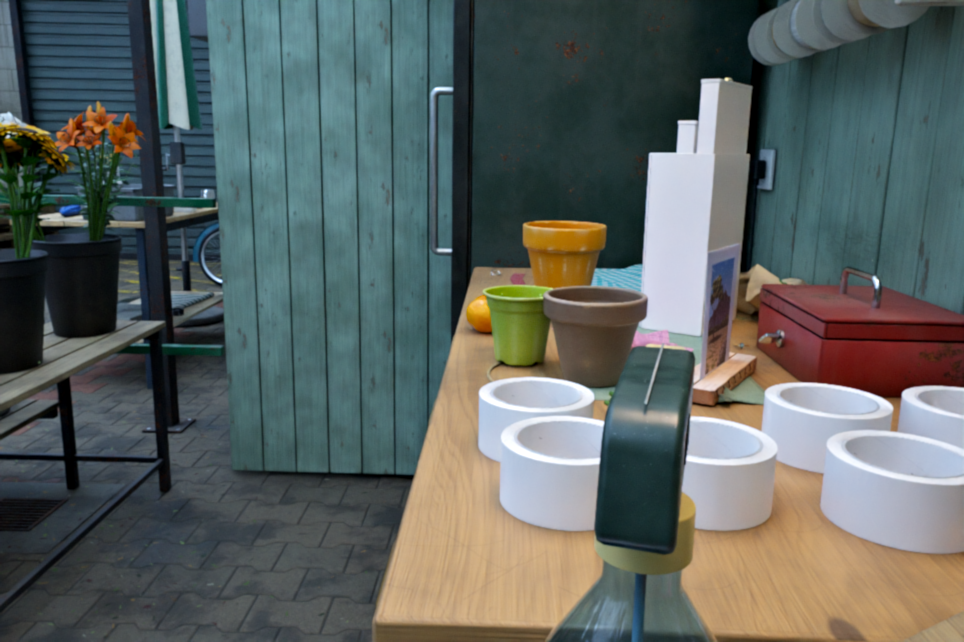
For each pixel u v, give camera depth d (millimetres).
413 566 502
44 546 2346
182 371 4144
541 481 550
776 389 720
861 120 1279
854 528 553
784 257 1612
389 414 2780
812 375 880
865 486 543
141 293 3738
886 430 660
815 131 1470
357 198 2632
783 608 464
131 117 7806
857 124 1296
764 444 585
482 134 1769
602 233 1329
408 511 577
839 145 1363
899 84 1164
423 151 2588
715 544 537
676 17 1703
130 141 2234
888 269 1179
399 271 2673
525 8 1711
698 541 540
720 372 881
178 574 2201
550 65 1733
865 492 544
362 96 2559
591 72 1733
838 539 547
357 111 2569
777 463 678
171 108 4968
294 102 2571
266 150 2608
